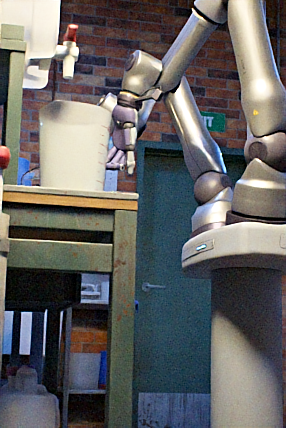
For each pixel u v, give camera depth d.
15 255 1.246
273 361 1.742
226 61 5.663
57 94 5.329
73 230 1.278
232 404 1.717
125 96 1.793
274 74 1.652
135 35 5.537
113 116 1.826
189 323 5.414
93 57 5.435
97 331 5.105
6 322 4.404
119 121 1.816
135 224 1.295
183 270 1.928
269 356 1.737
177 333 5.382
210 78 5.610
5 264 1.191
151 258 5.435
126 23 5.537
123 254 1.282
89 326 5.099
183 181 5.589
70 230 1.278
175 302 5.418
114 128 1.838
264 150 1.627
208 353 5.407
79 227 1.278
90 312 5.117
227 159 5.648
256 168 1.638
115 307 1.263
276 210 1.635
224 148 5.526
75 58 1.495
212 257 1.693
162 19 5.606
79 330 5.080
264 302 1.753
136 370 5.106
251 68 1.648
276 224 1.630
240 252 1.607
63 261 1.262
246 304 1.747
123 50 5.496
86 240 1.647
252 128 1.647
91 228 1.282
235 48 1.678
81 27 5.454
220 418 1.732
